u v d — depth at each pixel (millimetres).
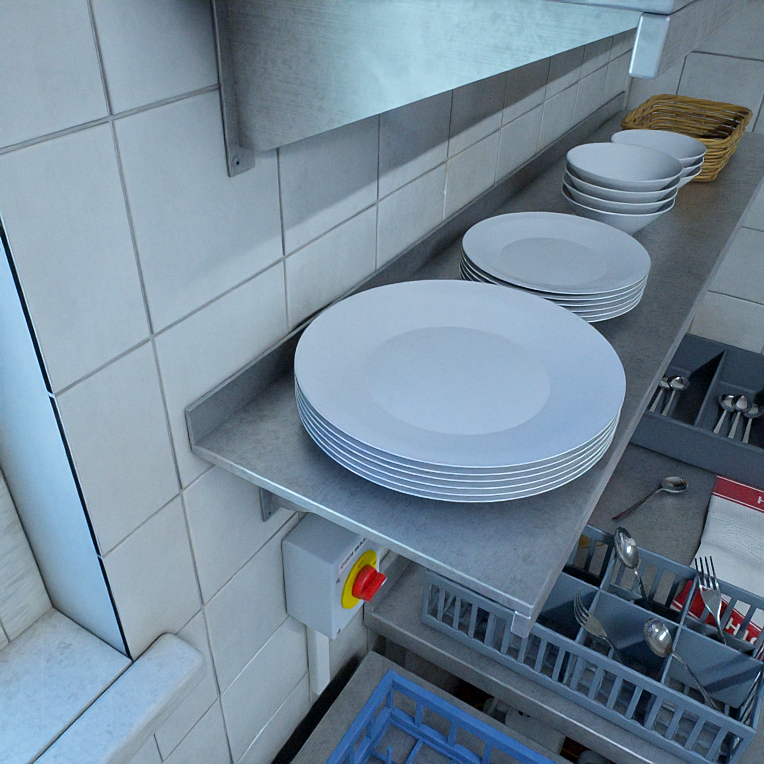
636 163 944
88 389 484
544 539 521
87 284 455
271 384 664
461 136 853
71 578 608
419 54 422
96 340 476
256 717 889
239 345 612
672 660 982
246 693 843
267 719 919
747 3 421
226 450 590
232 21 478
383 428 542
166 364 542
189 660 627
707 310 1593
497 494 512
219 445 594
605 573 1014
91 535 541
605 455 596
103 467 520
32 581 634
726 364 1557
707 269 876
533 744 979
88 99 414
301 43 459
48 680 608
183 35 457
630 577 1150
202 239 532
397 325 672
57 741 568
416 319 681
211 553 680
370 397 586
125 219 465
